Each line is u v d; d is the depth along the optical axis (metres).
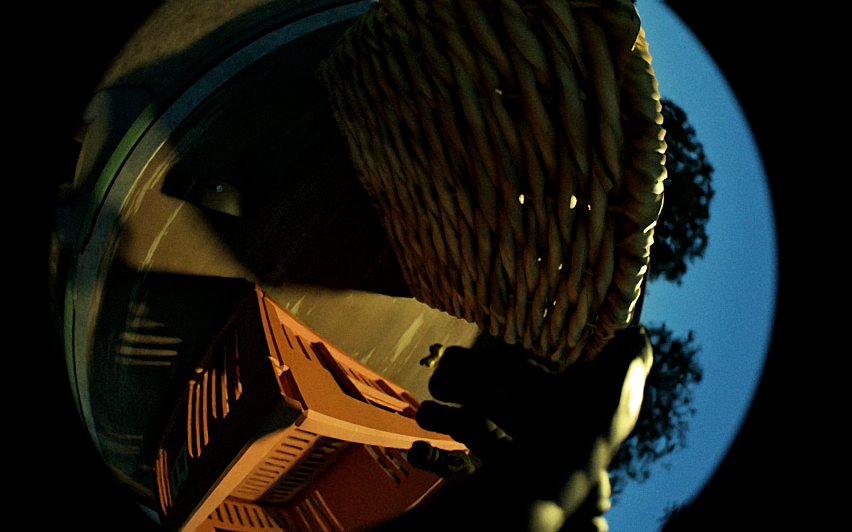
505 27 0.054
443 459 0.062
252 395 0.075
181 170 0.116
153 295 0.115
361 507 0.210
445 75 0.096
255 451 0.058
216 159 0.138
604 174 0.072
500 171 0.117
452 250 0.200
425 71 0.103
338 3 0.149
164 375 0.121
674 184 2.621
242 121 0.142
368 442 0.101
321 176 0.212
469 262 0.191
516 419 0.054
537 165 0.099
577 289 0.119
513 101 0.087
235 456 0.052
